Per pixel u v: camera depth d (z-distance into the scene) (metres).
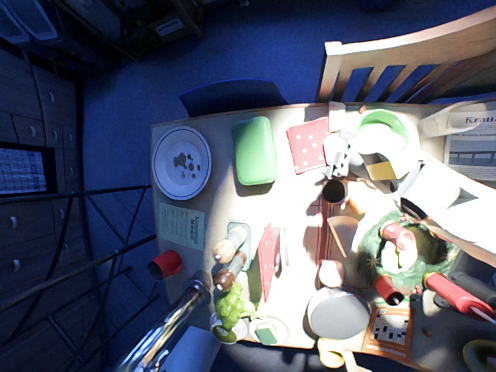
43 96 1.445
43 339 1.478
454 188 0.161
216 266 0.582
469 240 0.152
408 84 0.990
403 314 0.436
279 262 0.526
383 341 0.453
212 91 0.527
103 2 1.142
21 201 0.563
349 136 0.330
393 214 0.408
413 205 0.192
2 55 1.322
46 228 1.443
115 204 1.677
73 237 1.657
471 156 0.373
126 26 1.255
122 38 1.230
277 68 1.206
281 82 1.207
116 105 1.613
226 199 0.558
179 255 0.617
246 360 1.426
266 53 1.216
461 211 0.158
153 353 0.323
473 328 0.404
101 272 1.873
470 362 0.401
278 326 0.530
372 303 0.466
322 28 1.102
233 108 0.644
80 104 1.791
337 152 0.330
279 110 0.504
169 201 0.611
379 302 0.454
